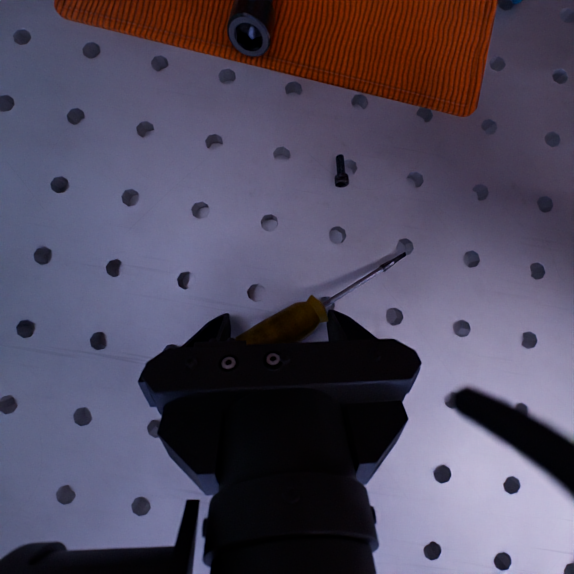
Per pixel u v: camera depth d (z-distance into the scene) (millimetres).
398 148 224
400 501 208
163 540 200
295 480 101
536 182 227
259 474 106
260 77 224
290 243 217
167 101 220
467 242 222
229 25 198
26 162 213
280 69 222
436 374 215
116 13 220
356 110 225
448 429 212
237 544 94
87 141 216
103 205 213
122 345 208
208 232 215
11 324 206
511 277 221
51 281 208
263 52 213
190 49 222
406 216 221
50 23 220
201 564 200
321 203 219
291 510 94
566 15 242
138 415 205
